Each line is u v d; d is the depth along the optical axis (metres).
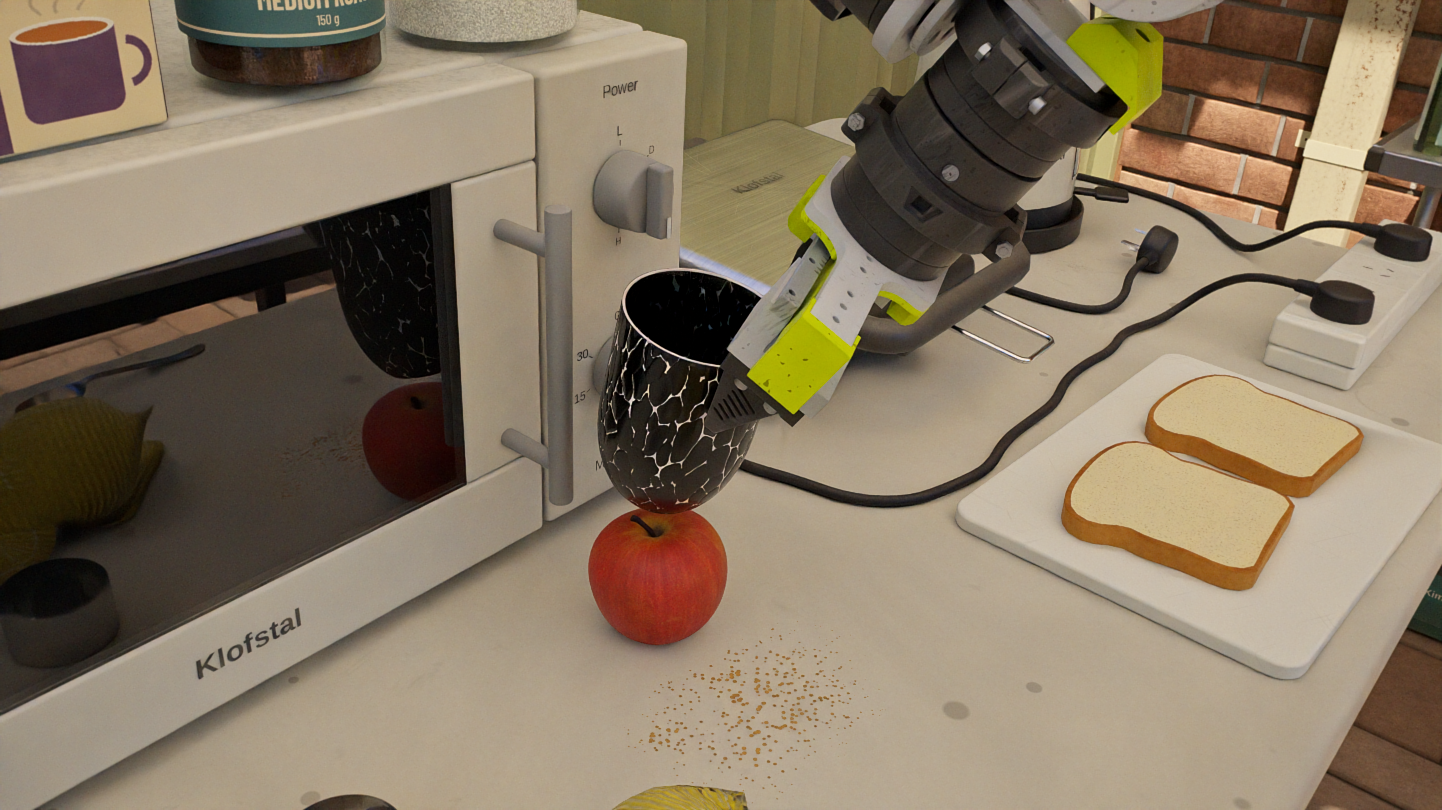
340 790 0.531
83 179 0.424
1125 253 1.118
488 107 0.549
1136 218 1.199
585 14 0.663
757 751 0.563
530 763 0.549
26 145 0.429
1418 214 1.635
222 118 0.483
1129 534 0.692
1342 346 0.892
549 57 0.588
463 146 0.546
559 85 0.577
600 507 0.726
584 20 0.650
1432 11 2.081
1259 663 0.625
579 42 0.620
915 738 0.575
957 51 0.438
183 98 0.496
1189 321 0.996
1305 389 0.903
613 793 0.537
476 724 0.568
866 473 0.773
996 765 0.563
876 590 0.670
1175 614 0.649
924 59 1.094
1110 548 0.698
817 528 0.718
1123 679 0.618
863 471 0.775
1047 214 1.104
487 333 0.596
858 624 0.645
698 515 0.616
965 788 0.550
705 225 0.851
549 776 0.543
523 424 0.638
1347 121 2.174
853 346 0.424
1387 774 1.612
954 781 0.553
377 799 0.492
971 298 0.841
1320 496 0.757
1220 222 1.201
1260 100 2.310
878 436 0.813
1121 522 0.698
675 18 1.399
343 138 0.497
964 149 0.438
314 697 0.578
